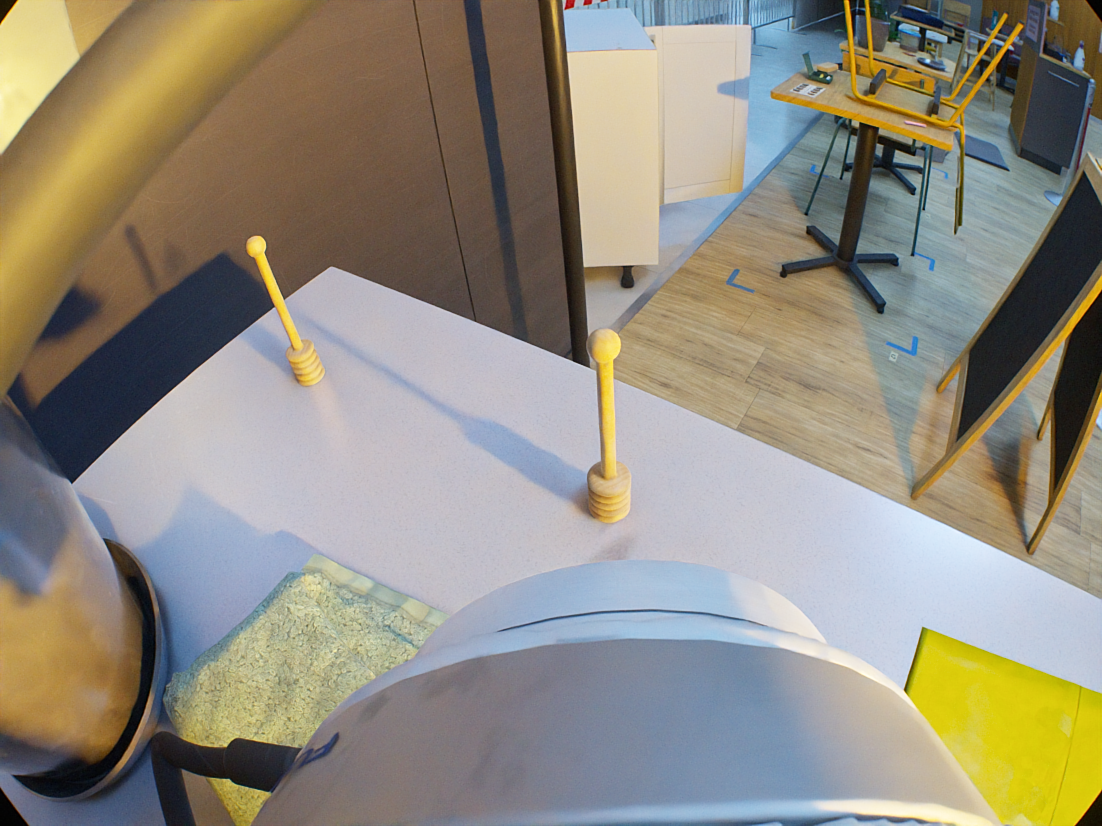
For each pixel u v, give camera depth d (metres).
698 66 1.904
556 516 0.288
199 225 0.695
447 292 1.207
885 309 1.921
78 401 0.618
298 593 0.227
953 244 2.227
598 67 1.498
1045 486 1.310
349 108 0.819
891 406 1.601
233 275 0.778
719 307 1.984
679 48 1.836
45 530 0.158
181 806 0.068
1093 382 0.900
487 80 1.033
